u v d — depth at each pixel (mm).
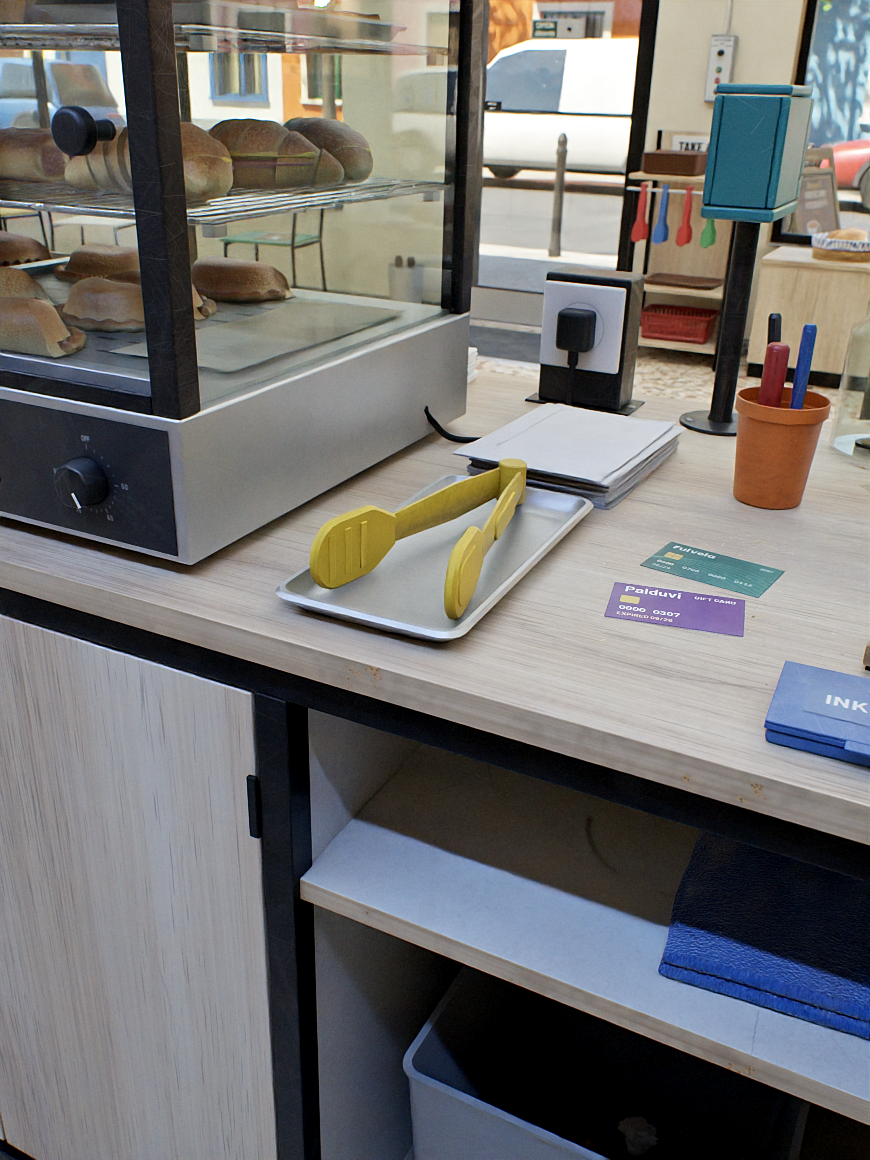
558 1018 1148
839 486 903
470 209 941
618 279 1036
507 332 5738
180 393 644
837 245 4604
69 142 591
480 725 584
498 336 5640
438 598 682
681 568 736
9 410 714
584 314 1030
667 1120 1125
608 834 786
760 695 584
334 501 840
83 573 707
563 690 584
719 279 5204
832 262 4623
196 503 681
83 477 681
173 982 840
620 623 660
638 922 704
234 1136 884
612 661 615
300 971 767
